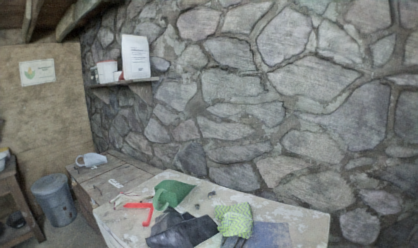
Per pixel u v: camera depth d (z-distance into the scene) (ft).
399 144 1.791
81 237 4.893
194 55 3.385
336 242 2.586
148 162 5.313
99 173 4.565
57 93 6.057
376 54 1.756
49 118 5.879
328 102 2.314
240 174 3.419
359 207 2.252
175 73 3.831
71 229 5.167
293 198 2.956
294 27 2.304
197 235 2.131
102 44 5.361
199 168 4.071
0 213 4.109
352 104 2.092
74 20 4.173
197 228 2.236
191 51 3.409
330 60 2.161
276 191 3.137
